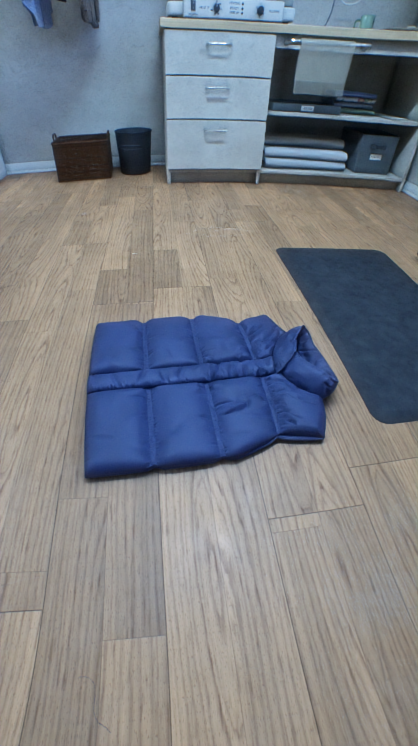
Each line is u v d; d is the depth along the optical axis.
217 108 1.730
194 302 1.075
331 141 2.040
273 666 0.436
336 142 2.043
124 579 0.516
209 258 1.293
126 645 0.450
